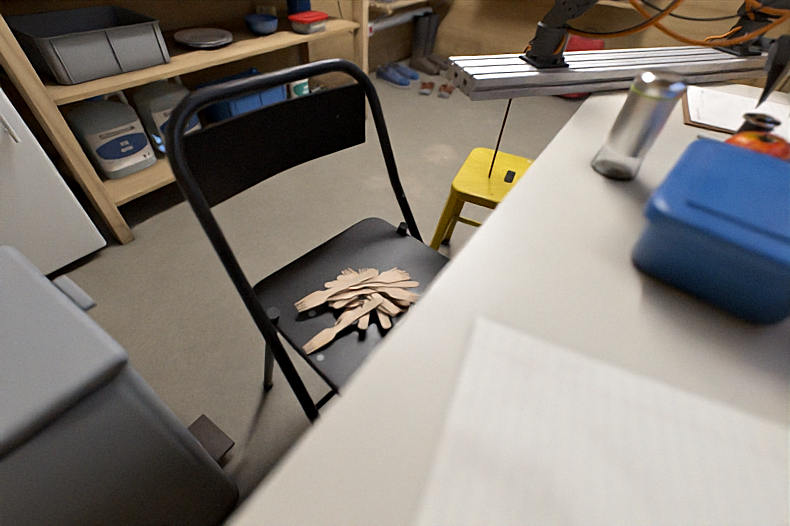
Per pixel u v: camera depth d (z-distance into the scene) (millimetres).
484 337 297
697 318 329
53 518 432
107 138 1325
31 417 360
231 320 1168
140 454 503
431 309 318
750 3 554
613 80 741
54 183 1112
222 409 968
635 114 441
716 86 803
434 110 2458
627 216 435
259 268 1335
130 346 1083
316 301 643
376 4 2335
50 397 372
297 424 951
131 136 1386
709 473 236
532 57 709
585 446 243
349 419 247
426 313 315
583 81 720
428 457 233
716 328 322
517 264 365
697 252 319
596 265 371
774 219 311
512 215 424
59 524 443
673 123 644
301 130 656
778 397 278
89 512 473
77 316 441
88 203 1543
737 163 380
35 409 363
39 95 1014
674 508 221
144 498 550
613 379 279
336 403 254
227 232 1465
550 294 339
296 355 1092
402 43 3090
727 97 738
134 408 459
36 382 381
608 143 481
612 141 475
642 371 287
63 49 1088
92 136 1290
